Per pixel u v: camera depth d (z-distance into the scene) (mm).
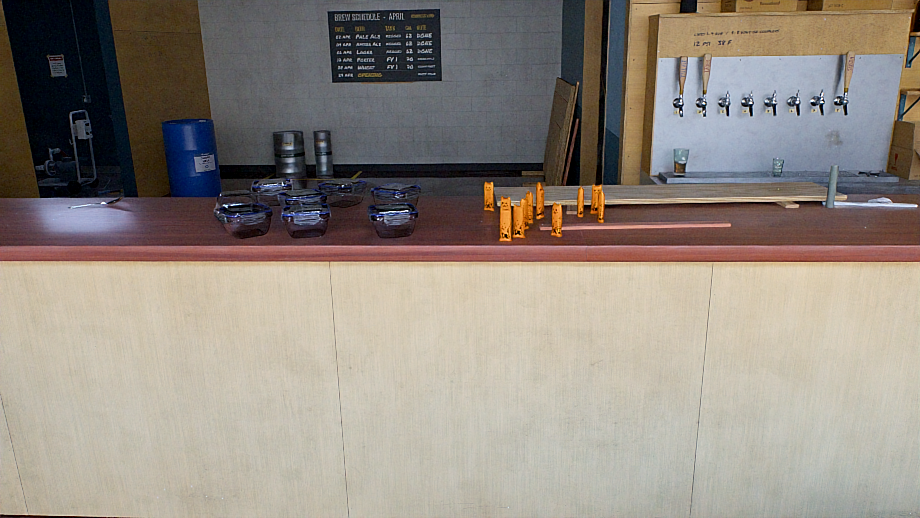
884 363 2247
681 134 4026
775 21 3825
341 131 9694
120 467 2528
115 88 7440
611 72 4908
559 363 2311
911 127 3824
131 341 2376
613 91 4818
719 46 3878
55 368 2423
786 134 3993
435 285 2255
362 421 2416
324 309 2302
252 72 9527
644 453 2391
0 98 5657
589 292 2233
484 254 2101
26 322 2378
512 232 2234
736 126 3996
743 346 2257
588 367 2309
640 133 4332
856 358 2247
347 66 9414
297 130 9724
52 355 2409
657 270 2199
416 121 9595
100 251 2168
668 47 3895
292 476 2497
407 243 2129
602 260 2086
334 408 2407
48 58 9624
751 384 2294
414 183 8888
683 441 2369
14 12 9471
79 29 9489
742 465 2383
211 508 2557
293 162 9371
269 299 2302
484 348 2310
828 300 2196
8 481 2573
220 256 2150
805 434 2336
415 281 2255
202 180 8027
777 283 2189
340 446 2450
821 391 2288
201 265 2281
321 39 9349
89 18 9439
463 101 9481
